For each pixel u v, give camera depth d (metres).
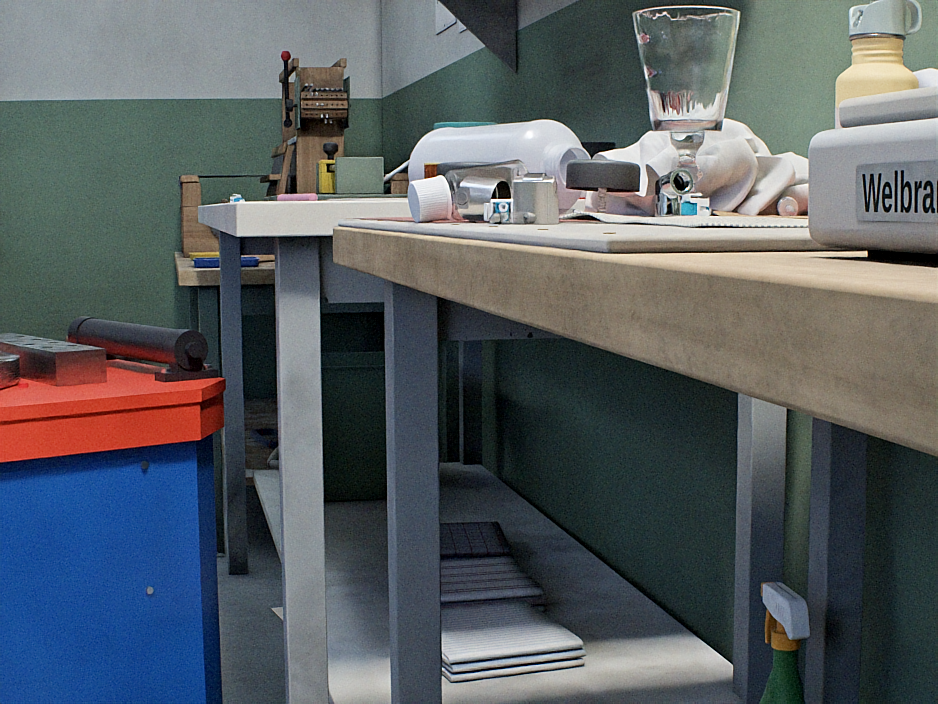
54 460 2.007
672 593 2.475
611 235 0.630
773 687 1.602
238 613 3.277
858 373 0.390
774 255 0.605
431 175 1.235
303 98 4.580
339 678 2.030
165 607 2.133
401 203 1.714
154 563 2.115
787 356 0.435
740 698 1.928
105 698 2.075
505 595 2.338
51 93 5.316
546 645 2.053
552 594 2.474
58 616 2.022
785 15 1.958
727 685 1.983
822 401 0.412
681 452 2.418
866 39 1.187
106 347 2.409
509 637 2.088
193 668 2.169
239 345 3.580
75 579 2.036
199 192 4.668
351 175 3.197
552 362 3.214
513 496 3.320
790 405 0.435
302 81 4.708
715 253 0.631
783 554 1.904
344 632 2.255
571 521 3.094
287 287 1.733
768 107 2.027
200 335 2.237
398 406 1.541
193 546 2.158
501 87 3.621
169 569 2.134
